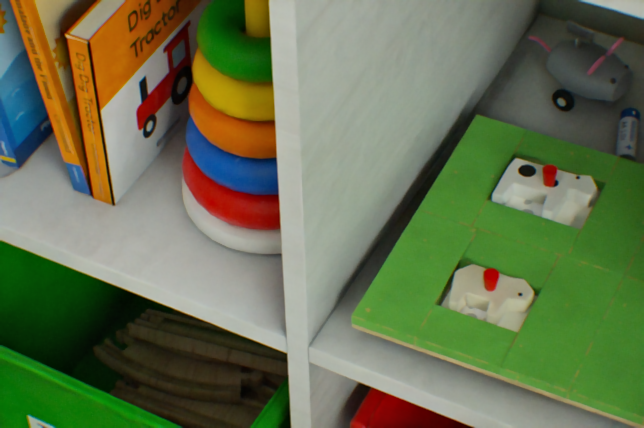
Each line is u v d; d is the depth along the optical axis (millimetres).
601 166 1156
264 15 1051
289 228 1007
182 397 1468
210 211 1129
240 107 1062
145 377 1469
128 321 1562
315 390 1125
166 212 1168
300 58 909
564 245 1105
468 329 1057
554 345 1046
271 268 1129
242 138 1077
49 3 1087
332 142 996
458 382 1058
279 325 1094
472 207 1131
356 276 1122
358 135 1033
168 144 1216
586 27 1203
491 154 1167
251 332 1101
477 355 1042
